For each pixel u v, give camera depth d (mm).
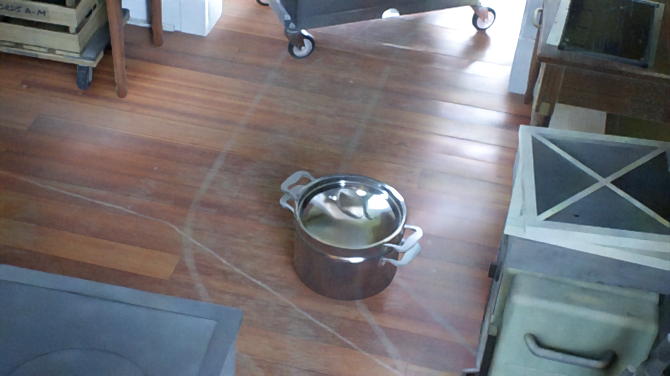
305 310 2451
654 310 1773
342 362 2333
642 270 1772
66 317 1317
